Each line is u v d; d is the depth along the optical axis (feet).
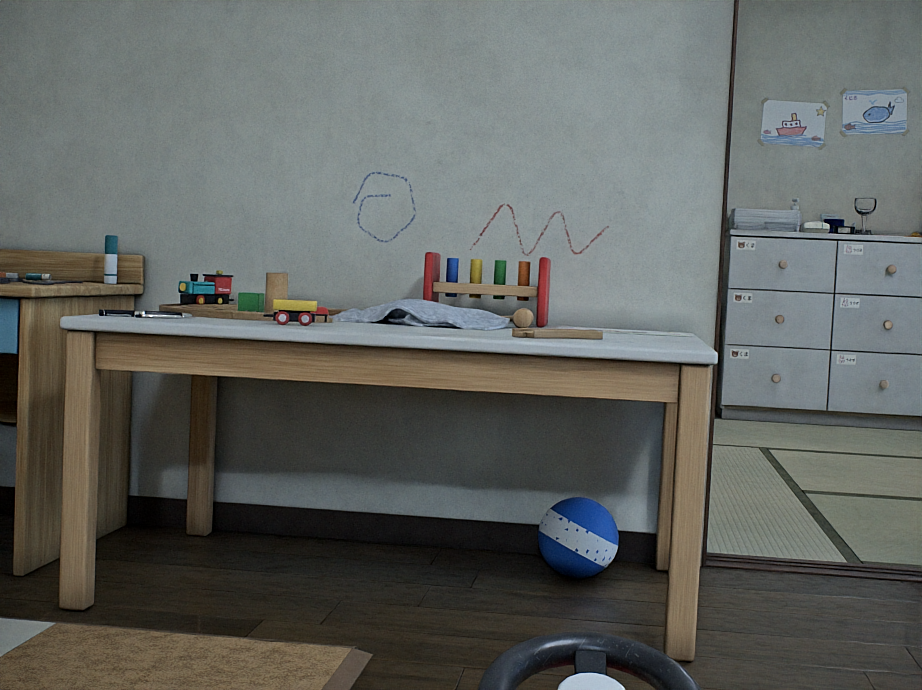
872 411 17.129
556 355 6.196
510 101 8.342
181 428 8.748
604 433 8.374
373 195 8.492
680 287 8.262
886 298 17.031
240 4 8.543
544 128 8.323
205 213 8.648
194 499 8.515
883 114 18.326
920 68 18.232
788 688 5.891
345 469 8.613
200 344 6.491
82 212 8.761
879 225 18.416
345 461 8.610
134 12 8.640
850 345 17.122
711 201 8.208
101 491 8.300
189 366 6.505
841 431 16.506
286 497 8.676
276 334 6.366
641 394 6.215
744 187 18.636
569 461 8.413
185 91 8.623
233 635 6.314
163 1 8.610
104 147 8.717
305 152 8.537
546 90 8.309
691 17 8.165
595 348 6.166
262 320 7.084
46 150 8.771
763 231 17.182
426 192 8.445
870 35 18.298
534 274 8.380
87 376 6.534
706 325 8.253
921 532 9.808
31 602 6.738
